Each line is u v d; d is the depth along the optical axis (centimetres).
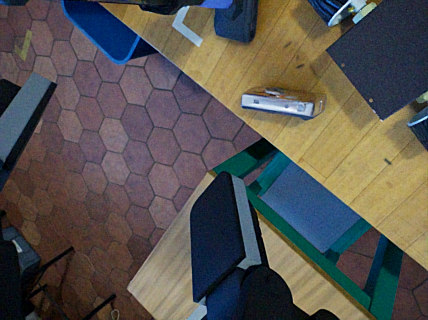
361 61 40.3
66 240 218.3
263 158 78.1
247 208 11.7
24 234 237.2
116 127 176.3
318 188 111.1
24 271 225.6
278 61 50.1
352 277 141.1
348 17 44.8
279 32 49.0
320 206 112.3
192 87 151.3
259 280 9.4
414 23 37.2
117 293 209.6
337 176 50.6
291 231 64.6
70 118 189.2
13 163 7.8
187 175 164.4
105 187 191.0
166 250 74.3
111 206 192.6
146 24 58.2
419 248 48.1
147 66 158.7
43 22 180.0
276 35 49.3
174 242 72.7
